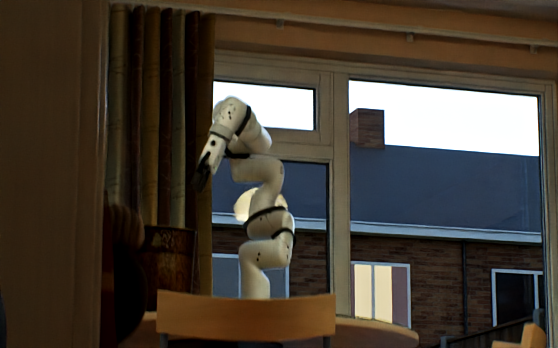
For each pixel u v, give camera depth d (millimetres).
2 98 1021
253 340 4252
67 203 1019
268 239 5276
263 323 4256
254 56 6552
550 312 6736
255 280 5182
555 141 6893
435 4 6644
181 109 6051
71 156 1026
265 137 5223
